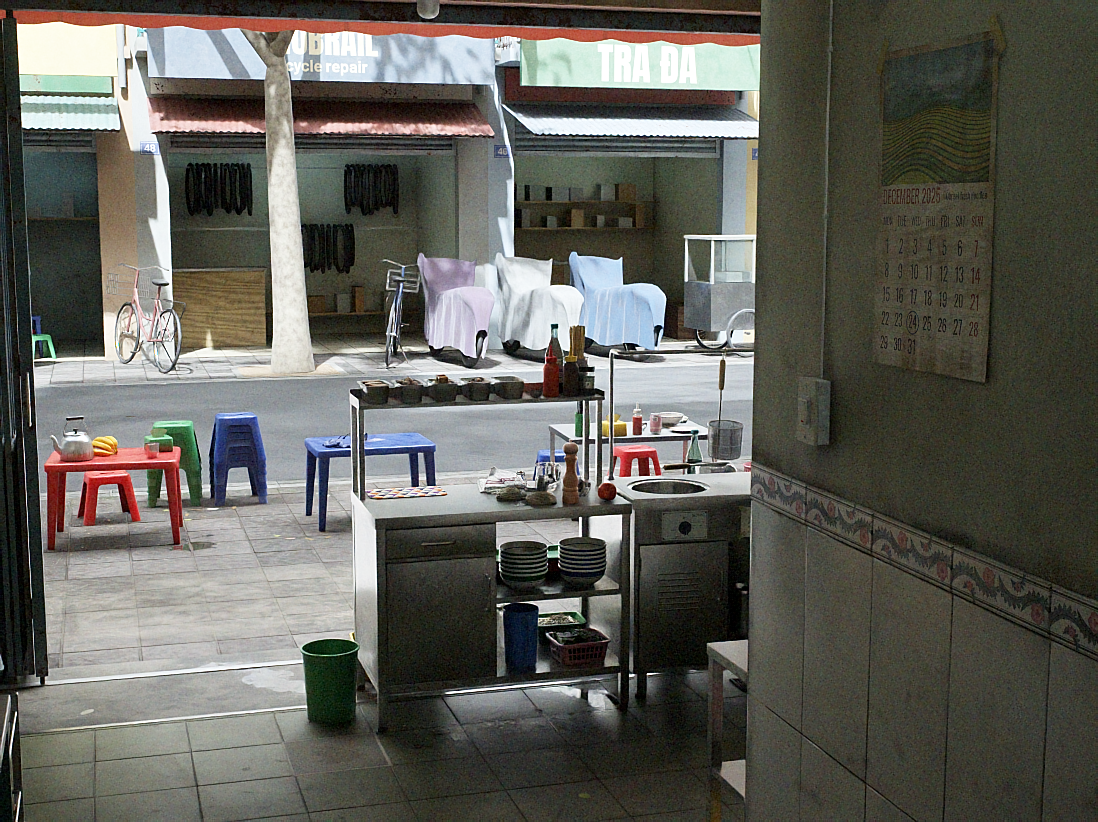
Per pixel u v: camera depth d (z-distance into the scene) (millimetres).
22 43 14941
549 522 8421
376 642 5106
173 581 7129
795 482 2825
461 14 5698
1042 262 2065
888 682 2523
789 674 2892
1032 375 2098
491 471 5636
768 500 2944
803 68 2731
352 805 4526
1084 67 1961
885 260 2470
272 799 4571
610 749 4985
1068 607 2035
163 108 15970
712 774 3650
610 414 5673
